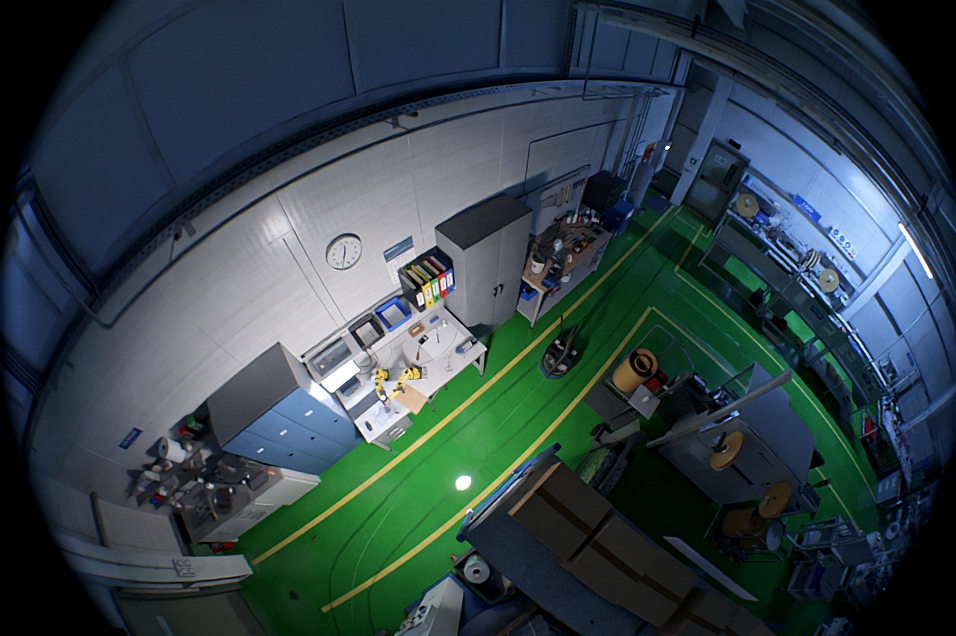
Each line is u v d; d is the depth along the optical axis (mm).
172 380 1312
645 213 6247
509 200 2855
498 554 1299
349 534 2559
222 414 1604
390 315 2635
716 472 2372
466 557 2406
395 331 3172
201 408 1640
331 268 2032
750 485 1982
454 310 3397
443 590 1903
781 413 1834
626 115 3624
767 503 1559
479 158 2380
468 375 3832
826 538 1279
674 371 3882
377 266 2381
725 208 5876
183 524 1683
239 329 1659
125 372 922
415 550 2535
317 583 2106
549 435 3385
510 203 2823
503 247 2831
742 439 1744
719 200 5928
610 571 1043
